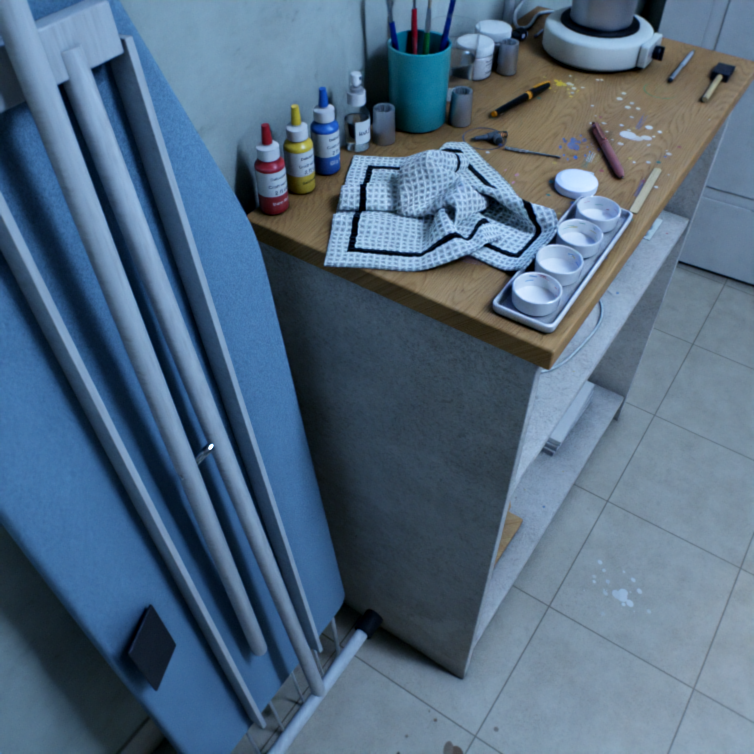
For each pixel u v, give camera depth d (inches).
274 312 34.57
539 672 54.97
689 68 45.00
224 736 43.87
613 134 39.38
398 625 55.18
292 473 40.54
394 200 33.98
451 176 33.46
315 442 44.61
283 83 33.82
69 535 28.24
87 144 22.48
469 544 41.56
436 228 32.08
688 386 74.51
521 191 35.63
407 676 54.85
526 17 50.27
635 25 44.25
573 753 51.01
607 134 39.37
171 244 27.60
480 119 40.44
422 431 37.25
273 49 32.27
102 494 29.02
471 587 44.65
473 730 52.16
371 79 39.74
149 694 36.03
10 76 19.46
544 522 59.77
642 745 51.29
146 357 25.76
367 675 54.91
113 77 23.34
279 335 35.44
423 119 38.61
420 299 30.72
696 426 70.97
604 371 68.44
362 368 36.86
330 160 35.92
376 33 38.28
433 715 52.90
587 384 67.45
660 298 59.97
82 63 20.87
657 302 60.38
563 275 29.97
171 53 27.64
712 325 80.63
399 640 56.76
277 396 36.94
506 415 32.66
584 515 64.29
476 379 32.32
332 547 47.79
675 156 37.88
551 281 29.82
